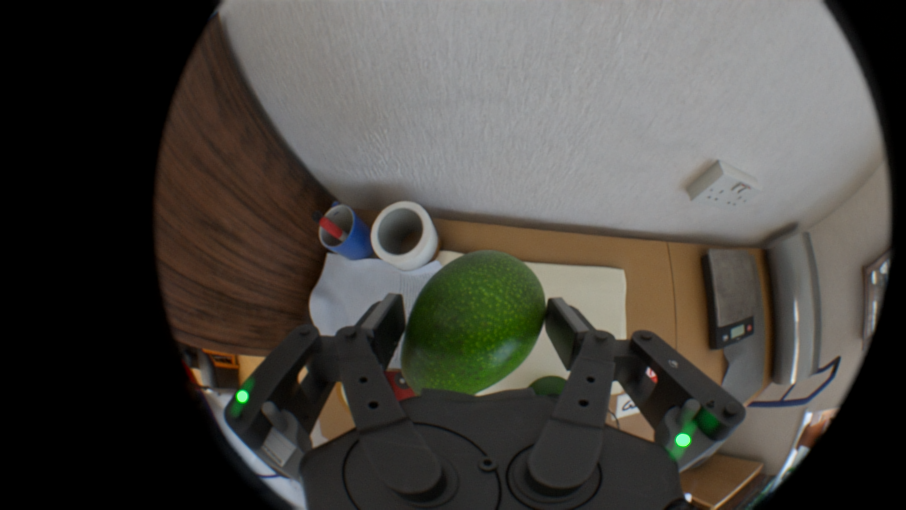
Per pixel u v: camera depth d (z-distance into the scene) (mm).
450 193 405
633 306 399
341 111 220
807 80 73
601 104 218
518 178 354
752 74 123
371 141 278
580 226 499
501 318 88
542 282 394
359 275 355
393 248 360
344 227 357
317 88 178
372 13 118
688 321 392
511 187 378
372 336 66
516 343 88
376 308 80
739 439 336
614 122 238
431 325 85
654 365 57
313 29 107
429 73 191
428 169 341
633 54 158
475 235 426
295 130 232
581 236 453
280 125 213
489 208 449
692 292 424
